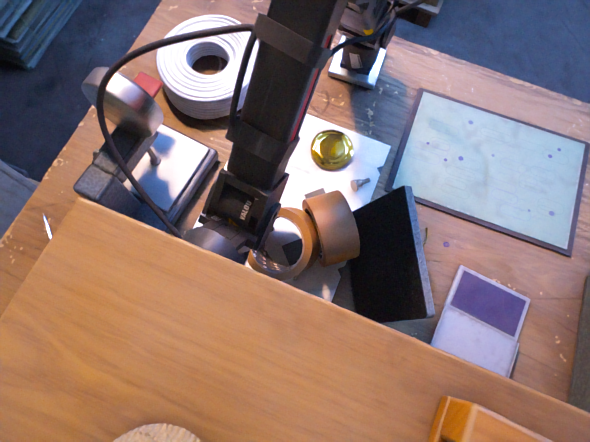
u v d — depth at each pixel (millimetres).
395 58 736
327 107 700
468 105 706
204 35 338
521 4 1949
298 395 254
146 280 273
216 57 725
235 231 452
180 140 632
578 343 584
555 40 1889
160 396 251
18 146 1642
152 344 260
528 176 666
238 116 391
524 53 1862
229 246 409
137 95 451
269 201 421
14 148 1638
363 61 677
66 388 251
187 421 248
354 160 668
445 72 730
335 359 261
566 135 694
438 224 642
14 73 1744
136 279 273
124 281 272
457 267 621
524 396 258
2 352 256
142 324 264
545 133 692
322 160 654
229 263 278
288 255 616
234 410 250
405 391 257
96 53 1789
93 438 243
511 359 571
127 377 254
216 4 760
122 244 280
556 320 602
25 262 603
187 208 637
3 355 256
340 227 529
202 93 638
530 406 257
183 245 281
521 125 695
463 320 586
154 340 261
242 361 259
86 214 285
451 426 227
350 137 681
